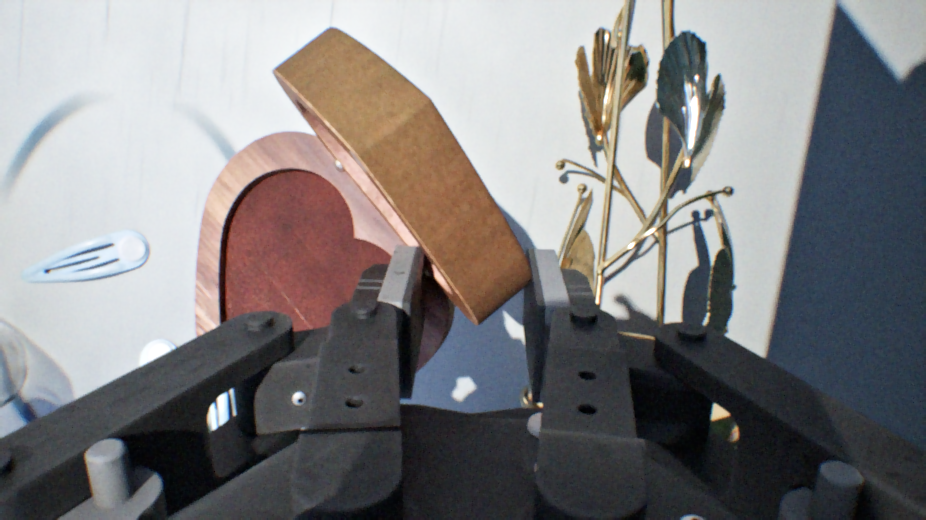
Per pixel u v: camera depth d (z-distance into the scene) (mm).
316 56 144
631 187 274
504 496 87
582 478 77
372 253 188
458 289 143
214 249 187
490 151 271
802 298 282
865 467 92
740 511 112
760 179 275
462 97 268
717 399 113
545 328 139
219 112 266
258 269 189
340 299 188
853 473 90
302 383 128
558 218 275
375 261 188
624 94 261
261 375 125
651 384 125
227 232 190
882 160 275
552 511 73
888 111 273
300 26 263
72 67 263
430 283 183
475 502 86
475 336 281
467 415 105
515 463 93
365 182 177
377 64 132
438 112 124
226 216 187
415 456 94
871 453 94
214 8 261
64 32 261
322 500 73
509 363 283
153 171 269
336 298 188
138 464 101
